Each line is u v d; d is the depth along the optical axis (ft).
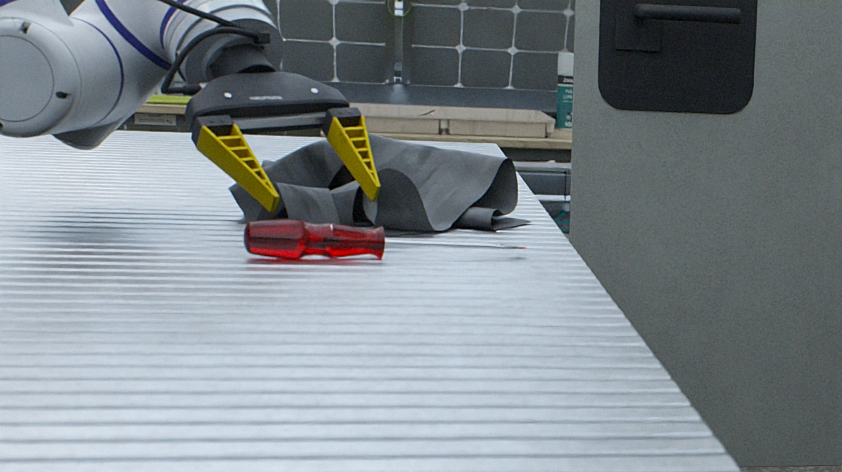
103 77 4.752
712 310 7.293
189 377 3.137
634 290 7.191
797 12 7.093
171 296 3.922
